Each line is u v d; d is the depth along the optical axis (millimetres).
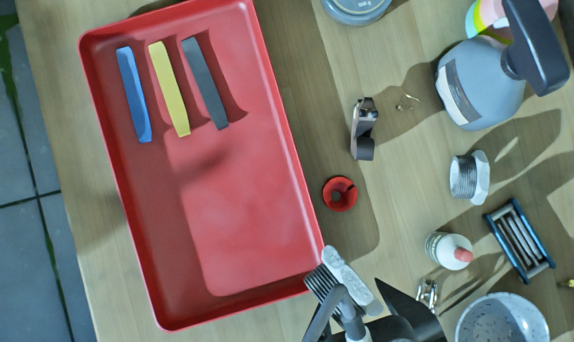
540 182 790
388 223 788
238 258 784
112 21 797
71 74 795
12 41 1582
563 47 795
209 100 785
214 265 784
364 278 786
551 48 540
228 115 790
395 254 787
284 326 785
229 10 794
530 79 566
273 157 788
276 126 789
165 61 786
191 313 781
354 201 783
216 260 784
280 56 795
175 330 755
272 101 788
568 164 790
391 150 791
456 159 756
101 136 792
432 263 787
